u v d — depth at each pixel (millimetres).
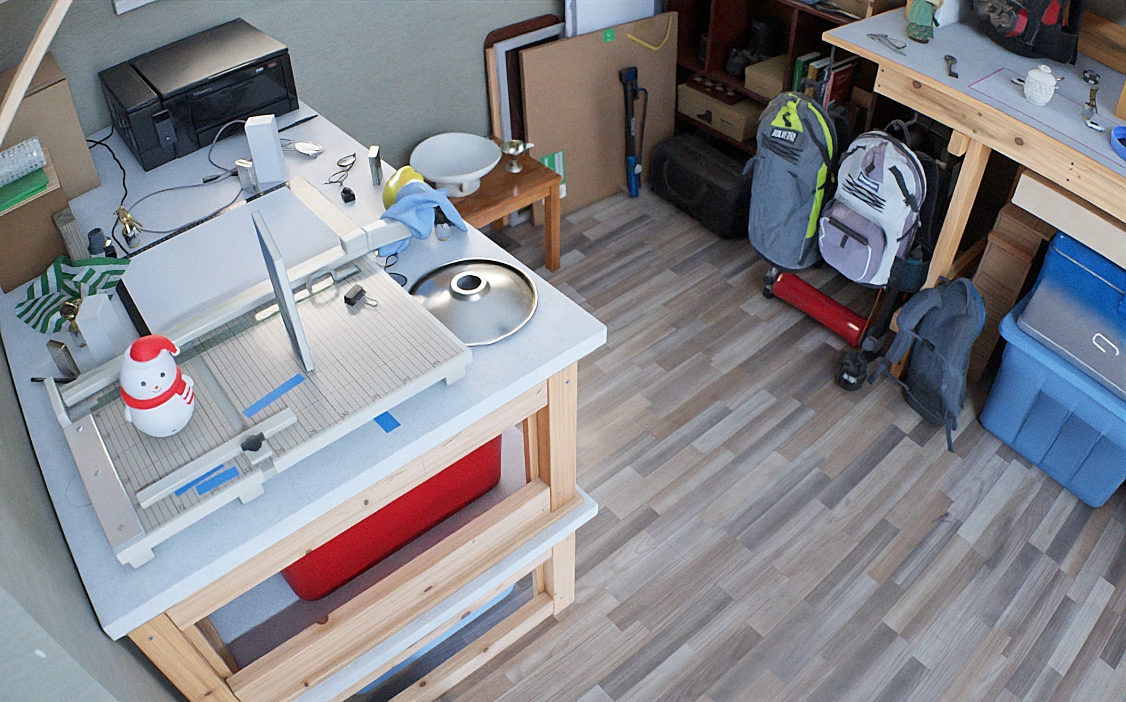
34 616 618
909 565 1956
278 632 1385
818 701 1702
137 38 1774
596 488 2148
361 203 1525
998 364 2490
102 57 1734
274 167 1568
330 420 1041
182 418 987
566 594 1846
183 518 926
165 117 1587
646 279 2784
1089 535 1990
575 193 3036
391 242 1316
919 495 2117
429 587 1412
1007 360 2087
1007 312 2218
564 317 1285
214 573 961
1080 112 1728
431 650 1803
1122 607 1813
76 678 682
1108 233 1658
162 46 1777
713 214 2923
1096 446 1951
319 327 1172
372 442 1098
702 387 2416
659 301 2700
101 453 981
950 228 2025
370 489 1145
